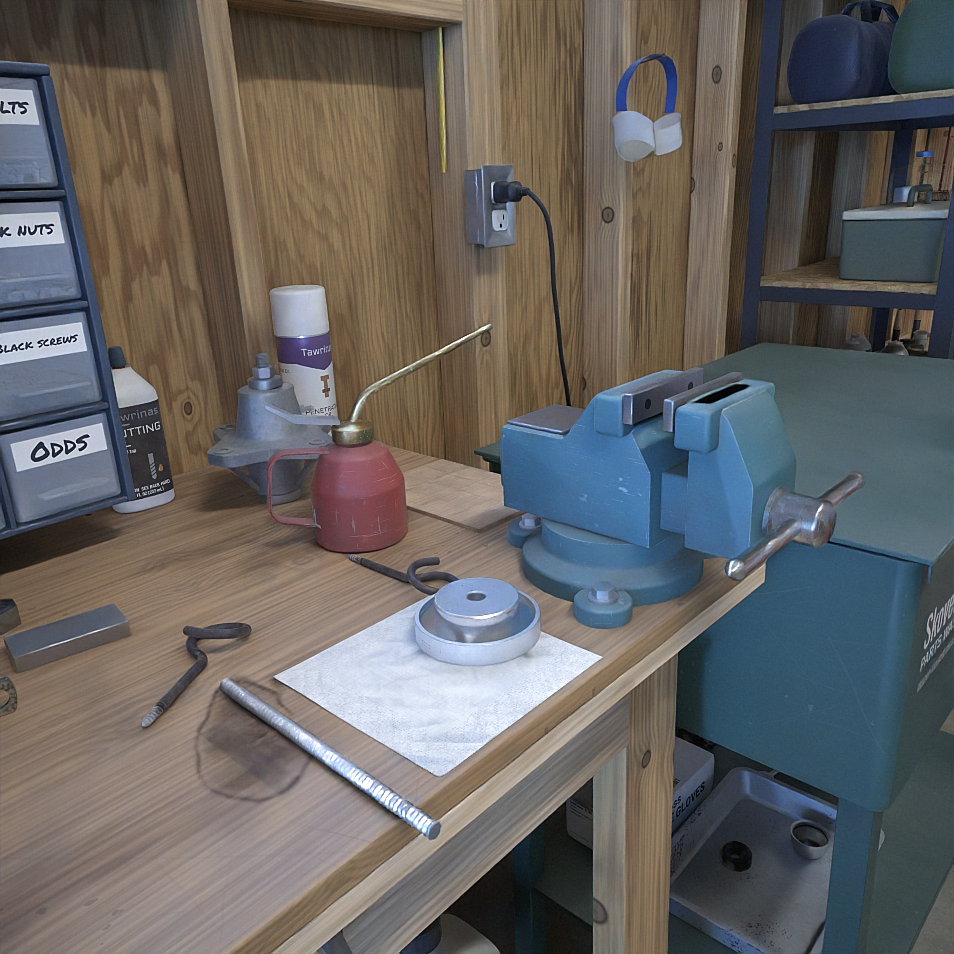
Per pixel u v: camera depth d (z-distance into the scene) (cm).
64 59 90.4
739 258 211.8
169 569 74.0
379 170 123.5
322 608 66.0
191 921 38.6
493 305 134.3
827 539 57.5
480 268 130.3
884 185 272.3
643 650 60.4
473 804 48.6
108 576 73.2
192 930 38.1
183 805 45.7
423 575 69.1
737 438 56.4
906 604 73.9
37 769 49.2
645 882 84.6
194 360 107.7
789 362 141.0
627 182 154.6
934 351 172.8
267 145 109.5
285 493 87.2
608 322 163.5
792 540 58.0
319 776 47.4
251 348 103.3
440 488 89.2
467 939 84.7
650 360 190.1
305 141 113.5
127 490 77.3
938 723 91.1
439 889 57.2
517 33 138.9
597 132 154.0
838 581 77.1
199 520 84.6
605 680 57.1
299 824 44.0
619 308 161.2
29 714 54.4
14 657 58.7
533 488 69.3
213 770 48.3
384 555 74.8
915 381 125.4
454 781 46.7
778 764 87.0
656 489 62.1
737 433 56.4
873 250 181.0
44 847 43.4
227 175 96.6
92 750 50.6
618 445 62.3
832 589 77.7
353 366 127.0
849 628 77.6
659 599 64.4
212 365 109.7
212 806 45.6
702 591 66.1
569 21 147.7
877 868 124.5
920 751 87.0
